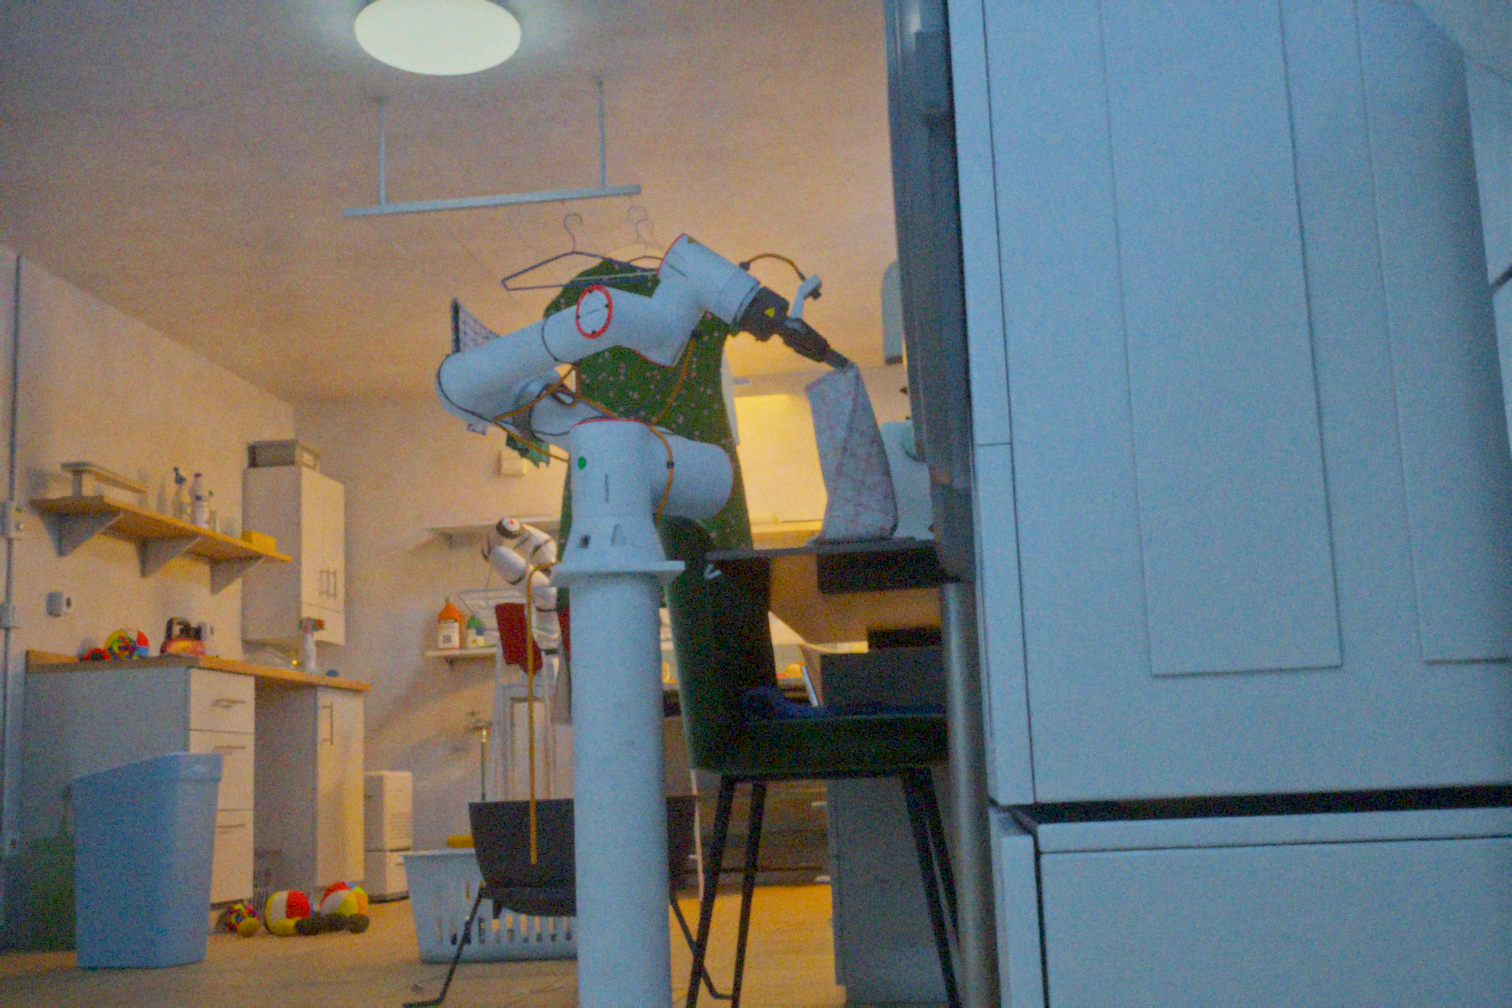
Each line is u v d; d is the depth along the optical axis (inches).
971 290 41.38
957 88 42.26
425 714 306.90
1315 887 38.25
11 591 220.41
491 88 180.92
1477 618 38.64
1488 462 39.15
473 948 168.97
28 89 176.67
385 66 174.53
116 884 180.09
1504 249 37.12
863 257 243.52
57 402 235.62
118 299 249.03
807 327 98.57
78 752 220.90
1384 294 40.12
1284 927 38.20
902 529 115.74
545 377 111.27
